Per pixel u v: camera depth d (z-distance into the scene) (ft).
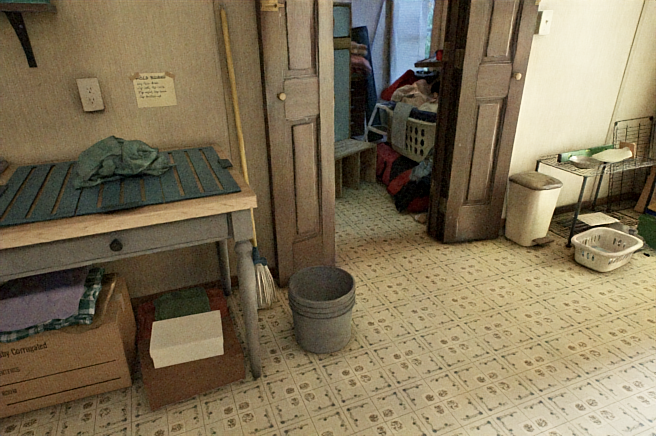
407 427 4.876
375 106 14.905
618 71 8.923
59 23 5.239
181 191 4.628
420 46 14.082
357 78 13.952
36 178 4.993
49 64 5.351
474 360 5.795
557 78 8.406
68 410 5.199
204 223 4.518
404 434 4.796
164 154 5.815
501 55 7.359
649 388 5.364
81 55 5.433
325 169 7.037
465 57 7.260
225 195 4.503
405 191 9.983
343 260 8.215
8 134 5.469
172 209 4.211
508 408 5.097
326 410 5.098
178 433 4.866
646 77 9.284
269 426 4.917
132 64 5.666
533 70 8.120
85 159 4.725
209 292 7.002
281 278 7.275
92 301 5.061
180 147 6.227
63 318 4.874
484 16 7.043
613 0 8.186
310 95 6.417
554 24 7.901
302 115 6.452
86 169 4.687
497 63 7.401
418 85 11.621
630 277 7.555
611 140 9.641
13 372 4.954
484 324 6.459
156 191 4.568
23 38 5.039
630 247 7.625
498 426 4.880
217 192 4.515
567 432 4.812
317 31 6.157
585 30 8.213
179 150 5.983
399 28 15.018
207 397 5.309
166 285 7.014
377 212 10.210
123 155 4.808
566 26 8.016
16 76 5.281
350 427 4.885
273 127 6.240
